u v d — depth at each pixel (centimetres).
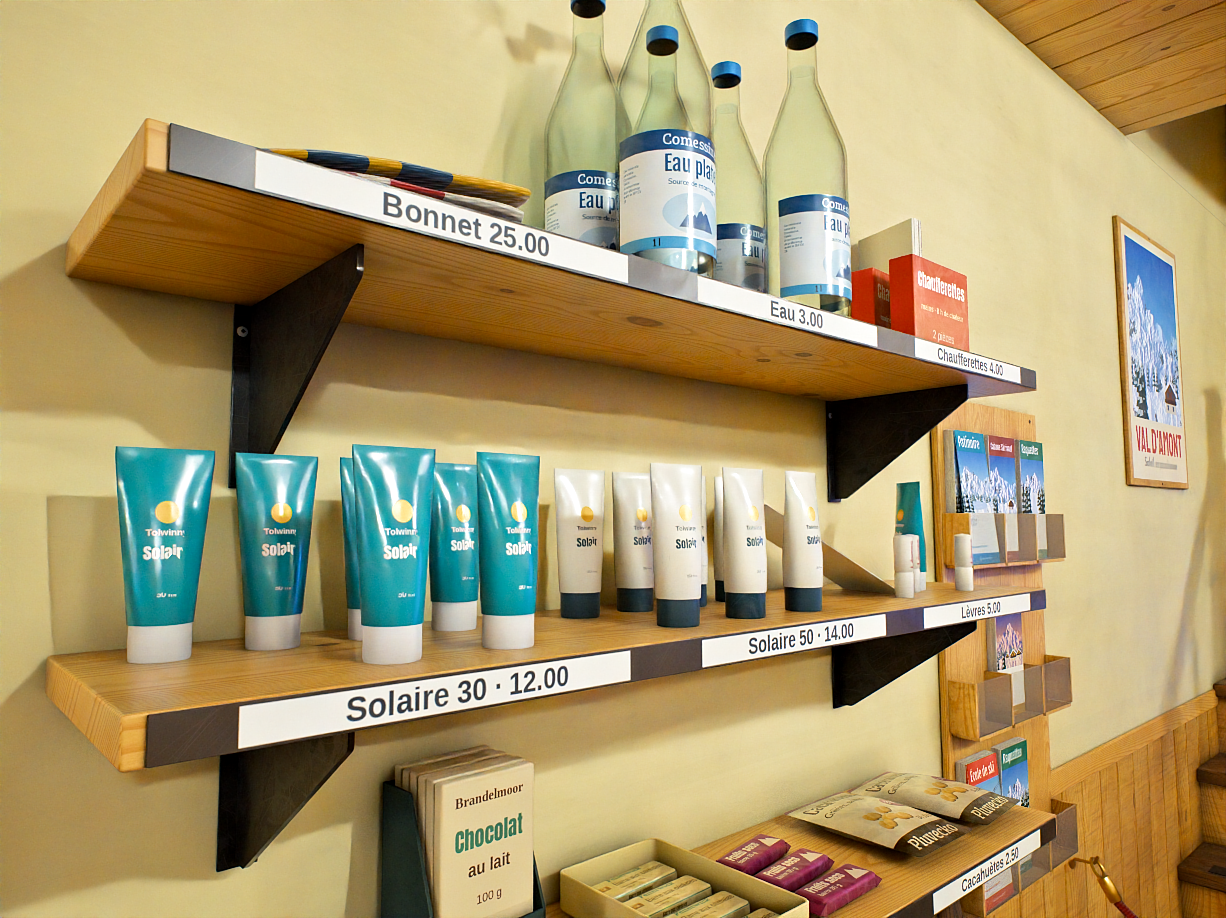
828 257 78.0
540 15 82.3
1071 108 179.6
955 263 138.7
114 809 54.2
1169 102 187.1
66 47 55.1
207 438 59.4
